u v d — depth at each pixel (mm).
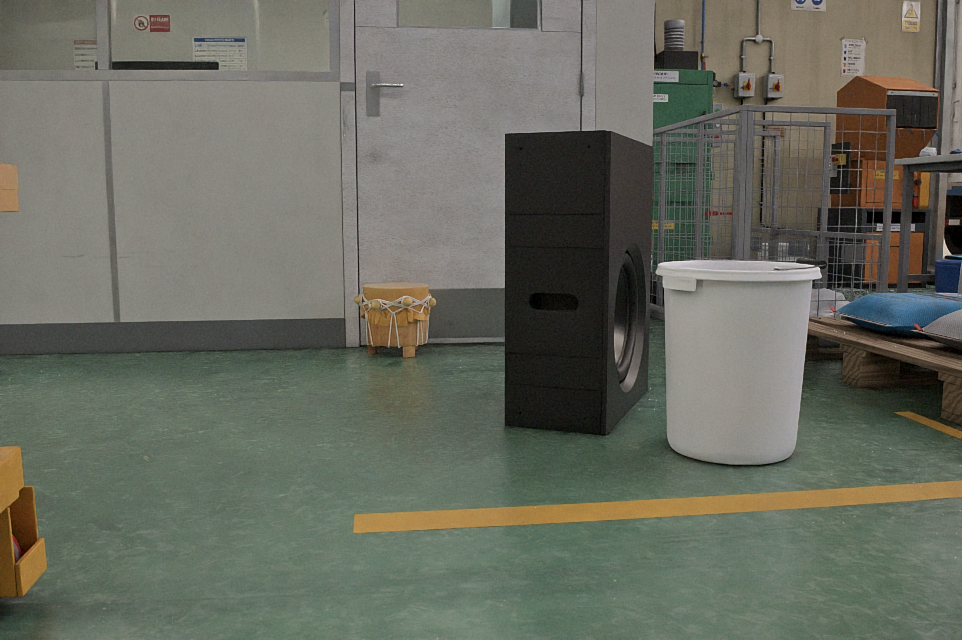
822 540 1368
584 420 2036
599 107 3323
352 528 1432
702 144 3647
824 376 2722
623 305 2369
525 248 2039
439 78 3226
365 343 3320
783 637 1055
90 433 2029
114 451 1878
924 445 1914
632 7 3289
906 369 2833
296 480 1686
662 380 2670
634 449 1904
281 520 1467
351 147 3211
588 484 1663
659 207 4179
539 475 1720
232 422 2144
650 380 2670
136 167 3118
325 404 2346
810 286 1772
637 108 3344
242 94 3136
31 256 3107
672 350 1840
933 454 1842
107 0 3041
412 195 3270
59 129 3063
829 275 6100
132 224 3142
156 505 1535
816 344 3018
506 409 2110
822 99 6455
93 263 3141
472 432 2053
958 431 2029
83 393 2473
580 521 1463
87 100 3063
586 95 3306
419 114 3233
